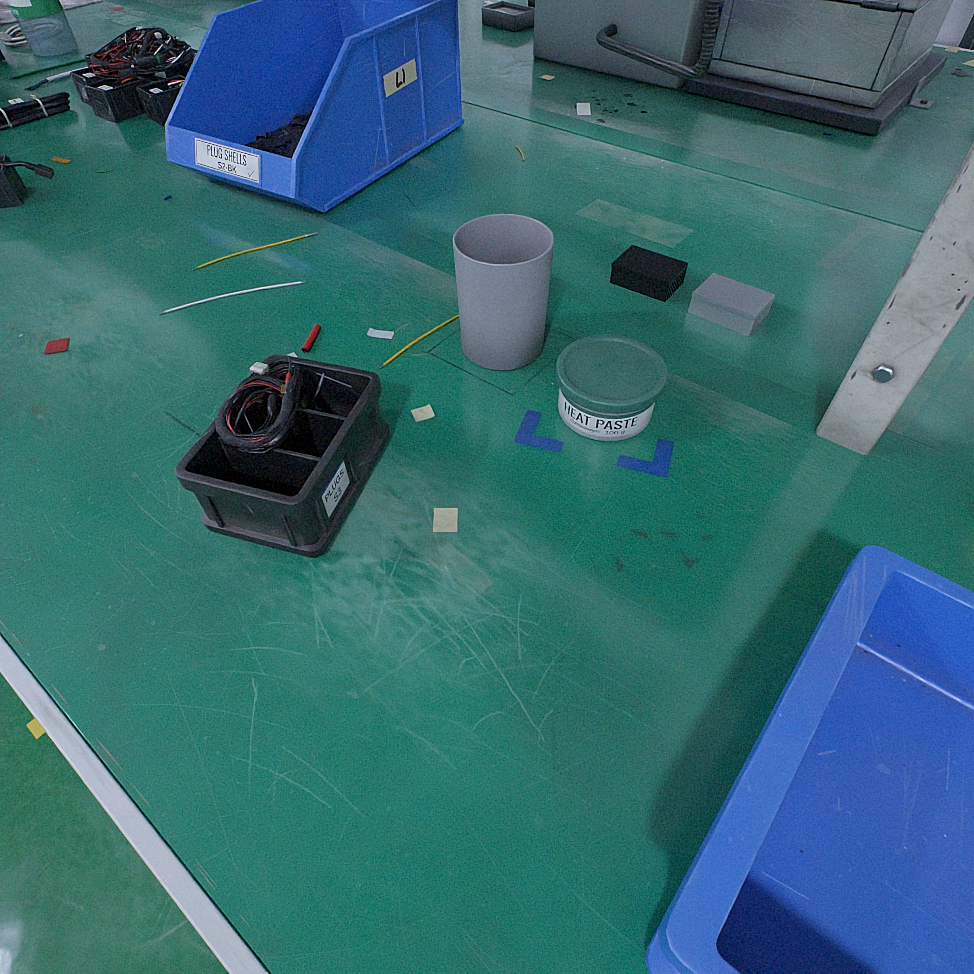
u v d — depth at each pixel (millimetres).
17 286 634
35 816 1054
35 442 490
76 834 1035
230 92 765
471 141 843
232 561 414
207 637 379
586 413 462
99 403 518
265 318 590
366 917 287
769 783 250
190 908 290
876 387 426
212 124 761
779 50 858
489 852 303
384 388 522
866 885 284
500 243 520
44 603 397
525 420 493
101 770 330
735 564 405
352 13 847
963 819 301
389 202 736
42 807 1063
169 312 599
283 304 604
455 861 301
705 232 677
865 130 826
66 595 400
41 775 1096
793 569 401
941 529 419
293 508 369
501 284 467
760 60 878
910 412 493
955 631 313
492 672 361
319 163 682
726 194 732
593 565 406
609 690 353
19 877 997
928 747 322
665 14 892
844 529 421
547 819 311
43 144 864
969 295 360
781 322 571
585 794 318
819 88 855
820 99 858
